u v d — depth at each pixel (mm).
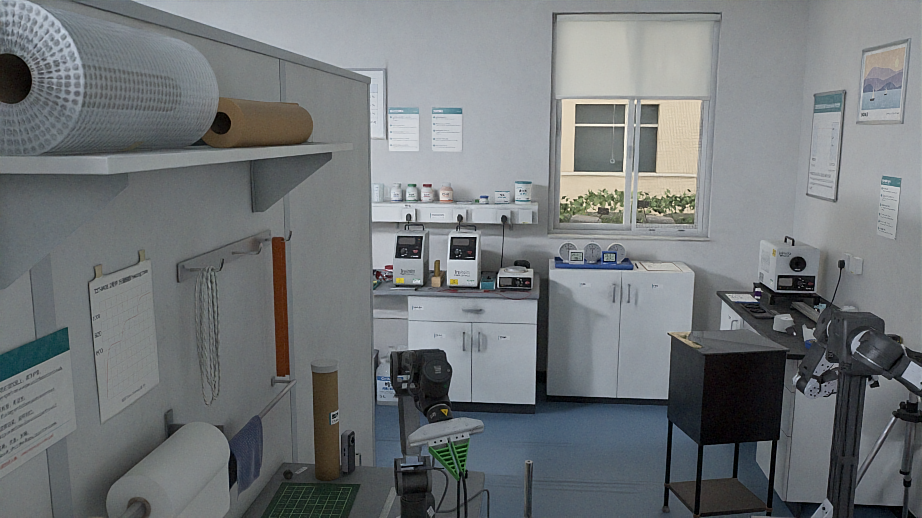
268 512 1980
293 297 2362
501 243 5394
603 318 4963
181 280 1595
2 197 1007
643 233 5339
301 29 5272
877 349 2106
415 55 5232
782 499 3569
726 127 5127
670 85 5148
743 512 3385
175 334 1587
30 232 1012
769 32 5003
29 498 1129
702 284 5316
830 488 2389
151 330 1482
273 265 2081
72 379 1232
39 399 1144
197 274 1671
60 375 1194
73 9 1211
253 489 2052
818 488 3543
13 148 934
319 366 2111
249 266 1992
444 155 5328
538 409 4995
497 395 4837
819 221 4712
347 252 3029
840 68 4425
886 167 3814
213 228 1764
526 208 5076
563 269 4956
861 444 3490
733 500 3463
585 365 5026
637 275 4897
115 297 1348
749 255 5254
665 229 5323
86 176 992
